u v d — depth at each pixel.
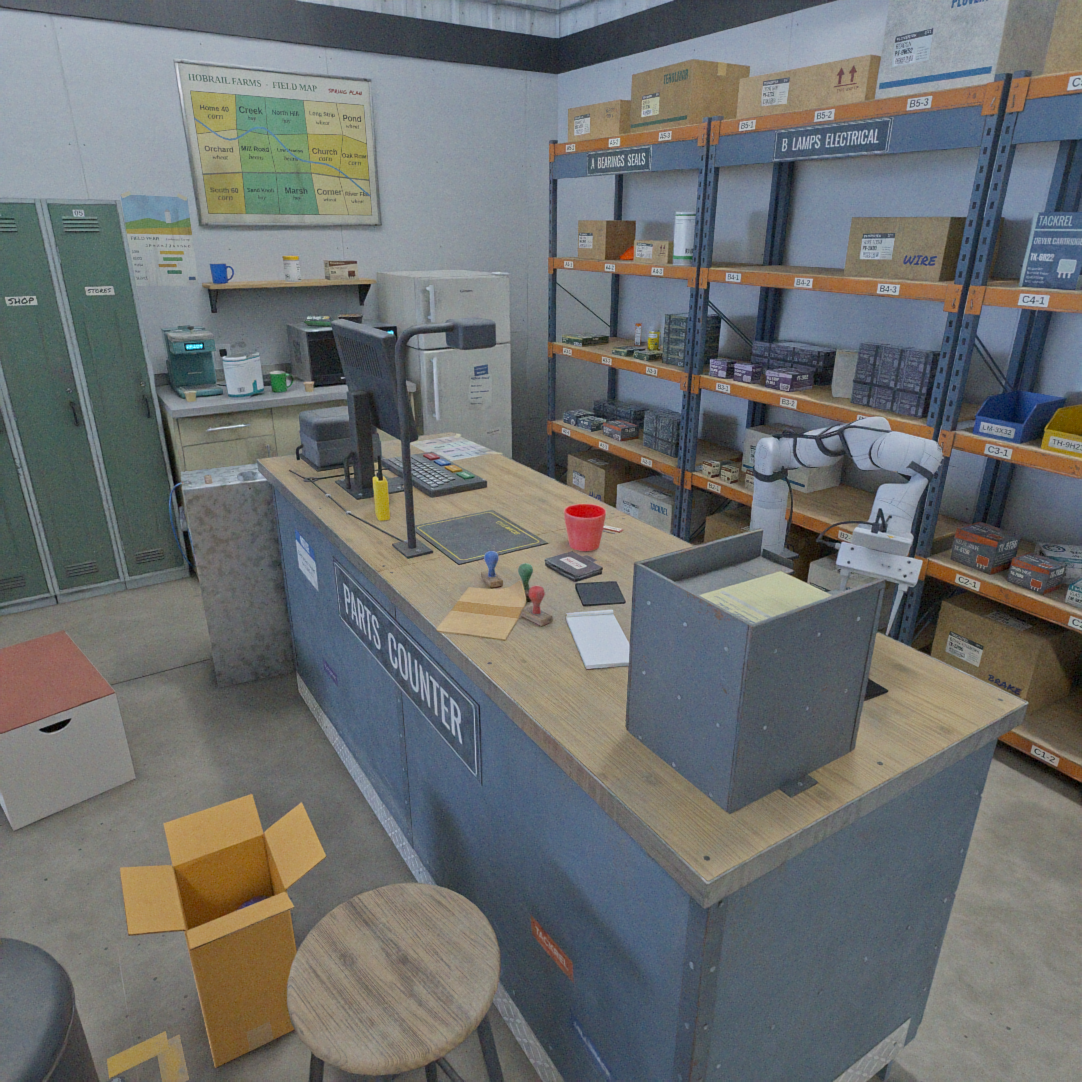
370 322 4.362
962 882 2.213
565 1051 1.563
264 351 4.371
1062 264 2.295
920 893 1.437
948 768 1.324
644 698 1.219
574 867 1.364
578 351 4.304
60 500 3.646
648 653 1.185
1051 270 2.324
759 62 3.545
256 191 4.082
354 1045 1.092
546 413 5.525
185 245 3.998
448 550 1.973
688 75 3.302
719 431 4.224
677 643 1.120
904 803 1.275
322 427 2.577
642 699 1.224
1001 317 2.888
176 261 4.000
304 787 2.571
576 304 5.084
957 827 1.431
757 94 3.075
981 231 2.401
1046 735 2.618
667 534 2.090
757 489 2.157
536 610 1.618
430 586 1.786
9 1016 1.180
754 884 1.096
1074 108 2.137
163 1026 1.810
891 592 3.247
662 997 1.200
